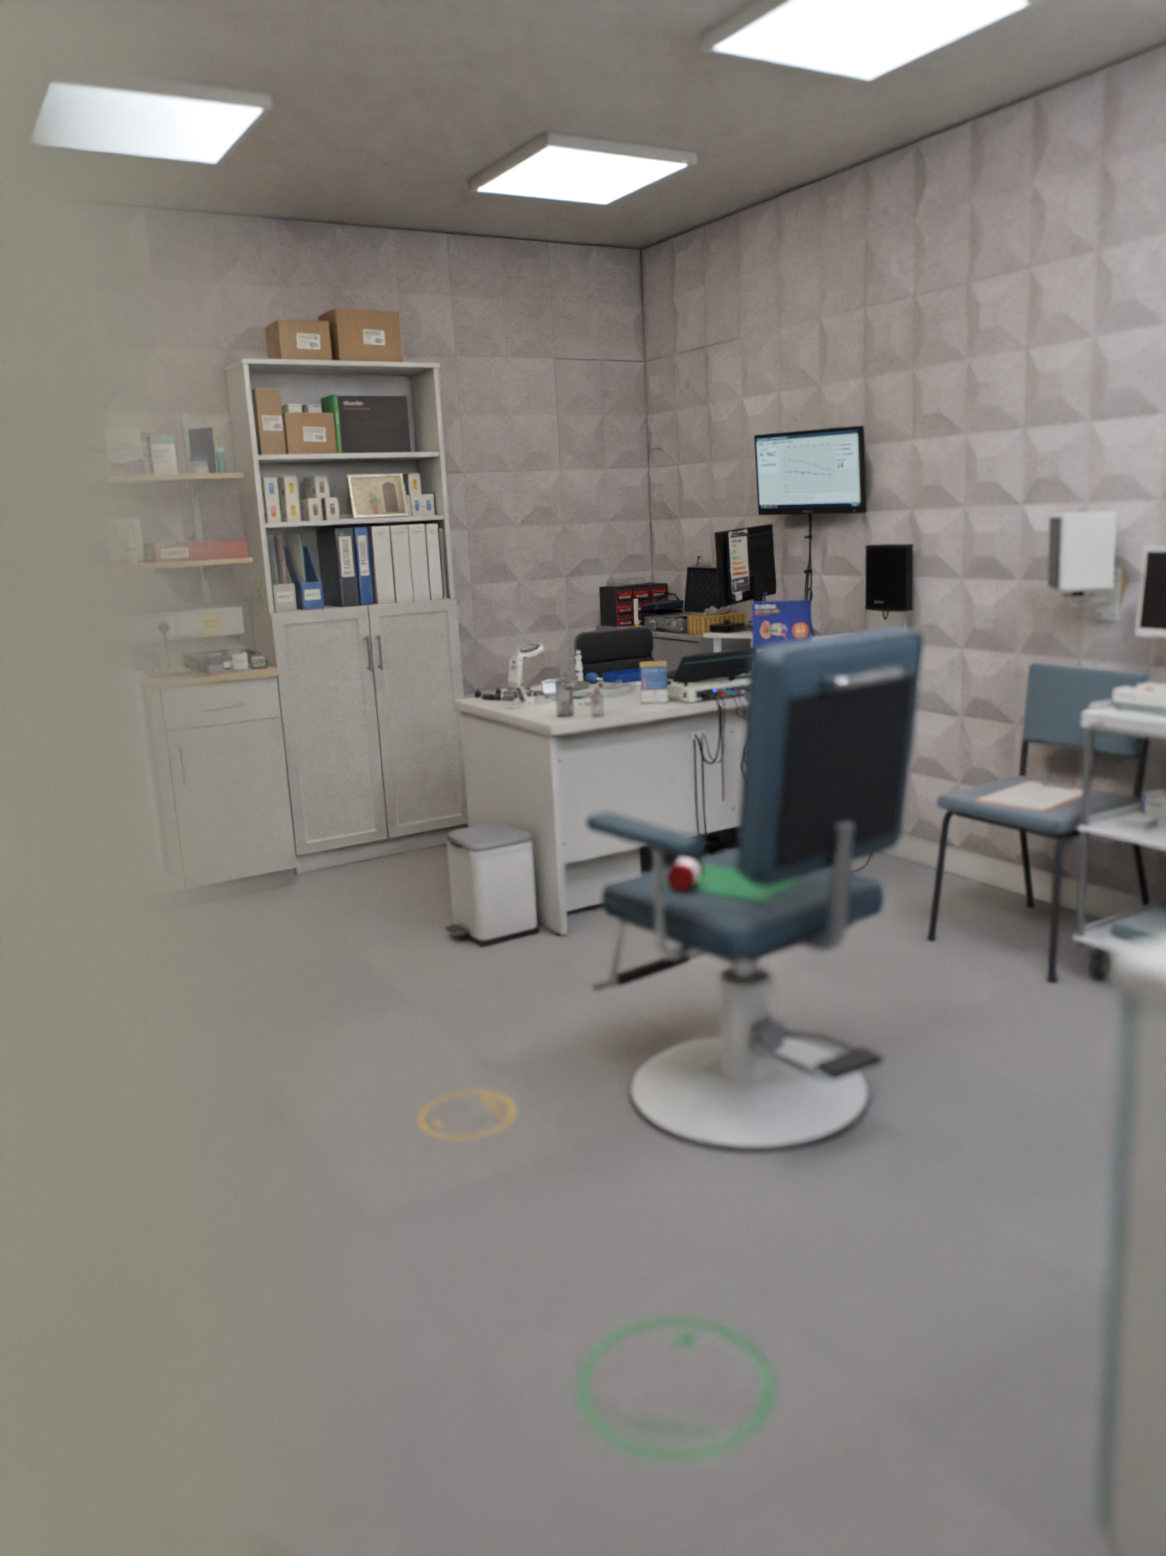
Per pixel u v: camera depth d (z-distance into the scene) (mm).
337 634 4786
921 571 4360
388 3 2821
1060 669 3737
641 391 5680
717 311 5102
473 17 2923
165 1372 172
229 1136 171
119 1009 160
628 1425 1844
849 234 4416
